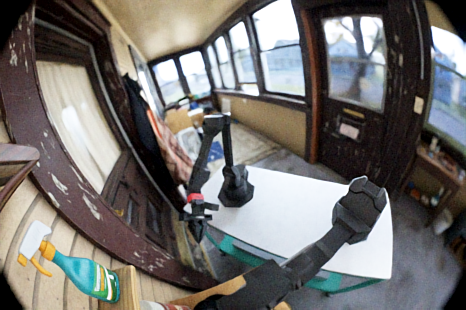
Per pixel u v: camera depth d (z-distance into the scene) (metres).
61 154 0.207
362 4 0.379
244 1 1.351
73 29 0.236
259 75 2.201
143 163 1.222
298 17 0.959
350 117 1.212
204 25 2.165
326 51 1.057
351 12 0.533
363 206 0.207
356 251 0.366
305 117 1.734
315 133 1.695
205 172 0.576
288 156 2.302
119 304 0.133
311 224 0.542
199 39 3.140
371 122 0.990
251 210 0.690
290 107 1.907
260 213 0.664
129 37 1.384
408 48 0.272
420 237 0.504
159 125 1.159
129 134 1.054
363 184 0.221
